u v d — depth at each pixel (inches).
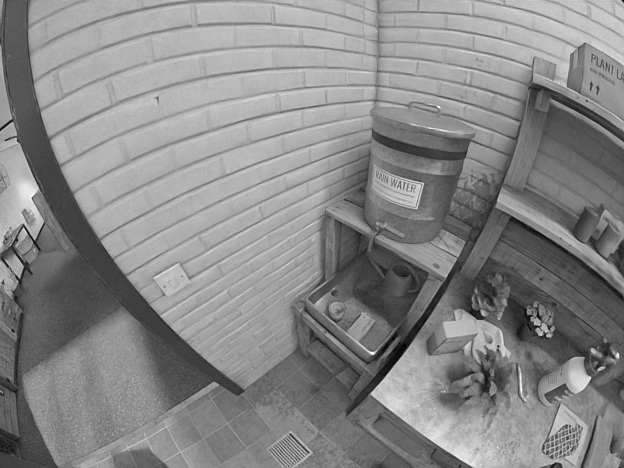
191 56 13.31
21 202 93.23
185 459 33.19
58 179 10.04
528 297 23.84
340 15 19.18
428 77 23.54
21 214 91.20
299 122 24.60
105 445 29.48
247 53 16.16
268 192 26.76
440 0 14.80
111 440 31.32
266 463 34.96
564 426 8.86
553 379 12.94
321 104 25.24
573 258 16.55
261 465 34.52
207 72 14.99
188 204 20.33
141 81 11.77
